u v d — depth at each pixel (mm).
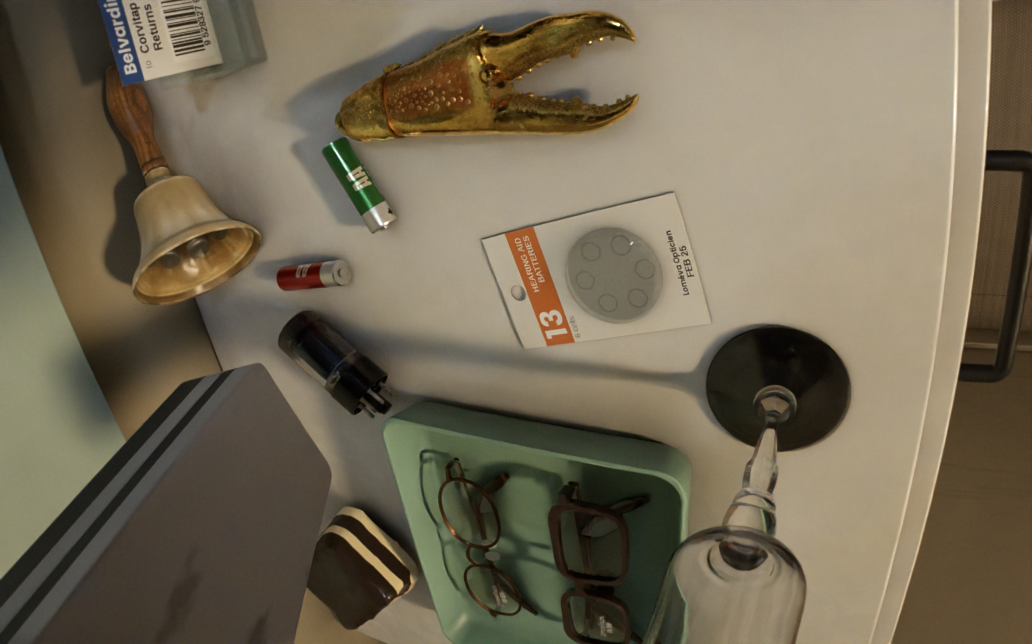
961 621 516
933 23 171
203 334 442
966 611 524
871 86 189
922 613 538
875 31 180
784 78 202
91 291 360
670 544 316
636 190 247
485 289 303
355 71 282
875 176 201
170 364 416
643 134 235
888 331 222
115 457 59
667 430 291
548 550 363
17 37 302
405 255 317
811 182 213
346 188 297
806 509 274
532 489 345
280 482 70
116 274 375
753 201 227
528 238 279
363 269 335
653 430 294
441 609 410
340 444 419
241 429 65
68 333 328
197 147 357
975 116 199
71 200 343
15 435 299
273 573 63
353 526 419
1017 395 805
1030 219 229
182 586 50
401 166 294
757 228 231
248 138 333
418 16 255
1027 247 234
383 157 296
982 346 933
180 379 424
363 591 396
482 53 230
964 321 232
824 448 256
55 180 333
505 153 266
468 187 282
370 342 358
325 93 295
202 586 53
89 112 348
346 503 451
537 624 406
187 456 56
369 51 273
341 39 277
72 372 331
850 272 220
